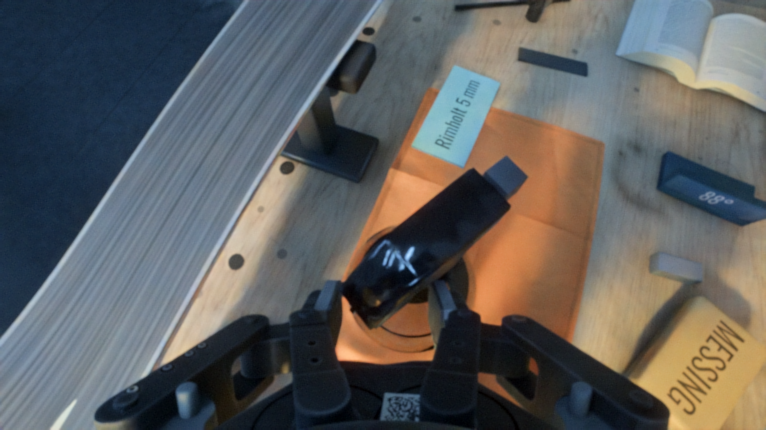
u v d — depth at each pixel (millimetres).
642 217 392
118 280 191
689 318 313
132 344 179
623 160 419
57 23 1738
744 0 637
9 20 1736
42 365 174
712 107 452
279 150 223
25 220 1336
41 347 177
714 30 486
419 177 397
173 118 232
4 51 1660
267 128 228
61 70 1623
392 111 439
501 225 385
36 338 179
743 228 388
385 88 452
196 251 198
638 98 455
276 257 372
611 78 467
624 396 80
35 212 1349
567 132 430
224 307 352
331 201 395
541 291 360
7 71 1615
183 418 82
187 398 82
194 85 242
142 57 1654
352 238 380
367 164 404
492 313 352
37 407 167
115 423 71
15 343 178
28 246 1297
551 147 422
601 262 372
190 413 83
